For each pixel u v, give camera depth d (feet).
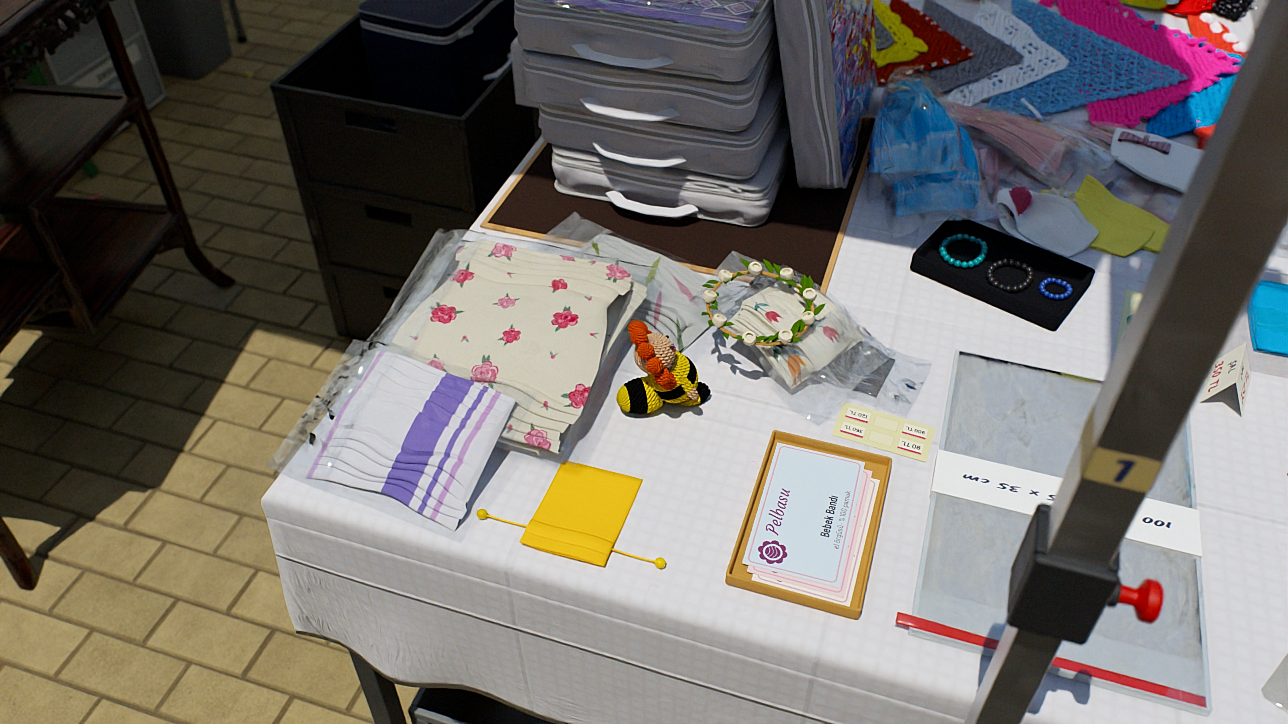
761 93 4.418
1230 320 1.712
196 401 7.268
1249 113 1.487
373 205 6.739
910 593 3.242
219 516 6.535
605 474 3.584
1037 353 4.056
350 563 3.631
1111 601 2.291
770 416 3.800
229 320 7.907
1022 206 4.614
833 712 3.271
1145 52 5.850
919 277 4.404
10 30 5.580
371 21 6.689
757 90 4.331
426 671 3.964
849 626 3.154
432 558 3.430
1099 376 3.965
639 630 3.318
